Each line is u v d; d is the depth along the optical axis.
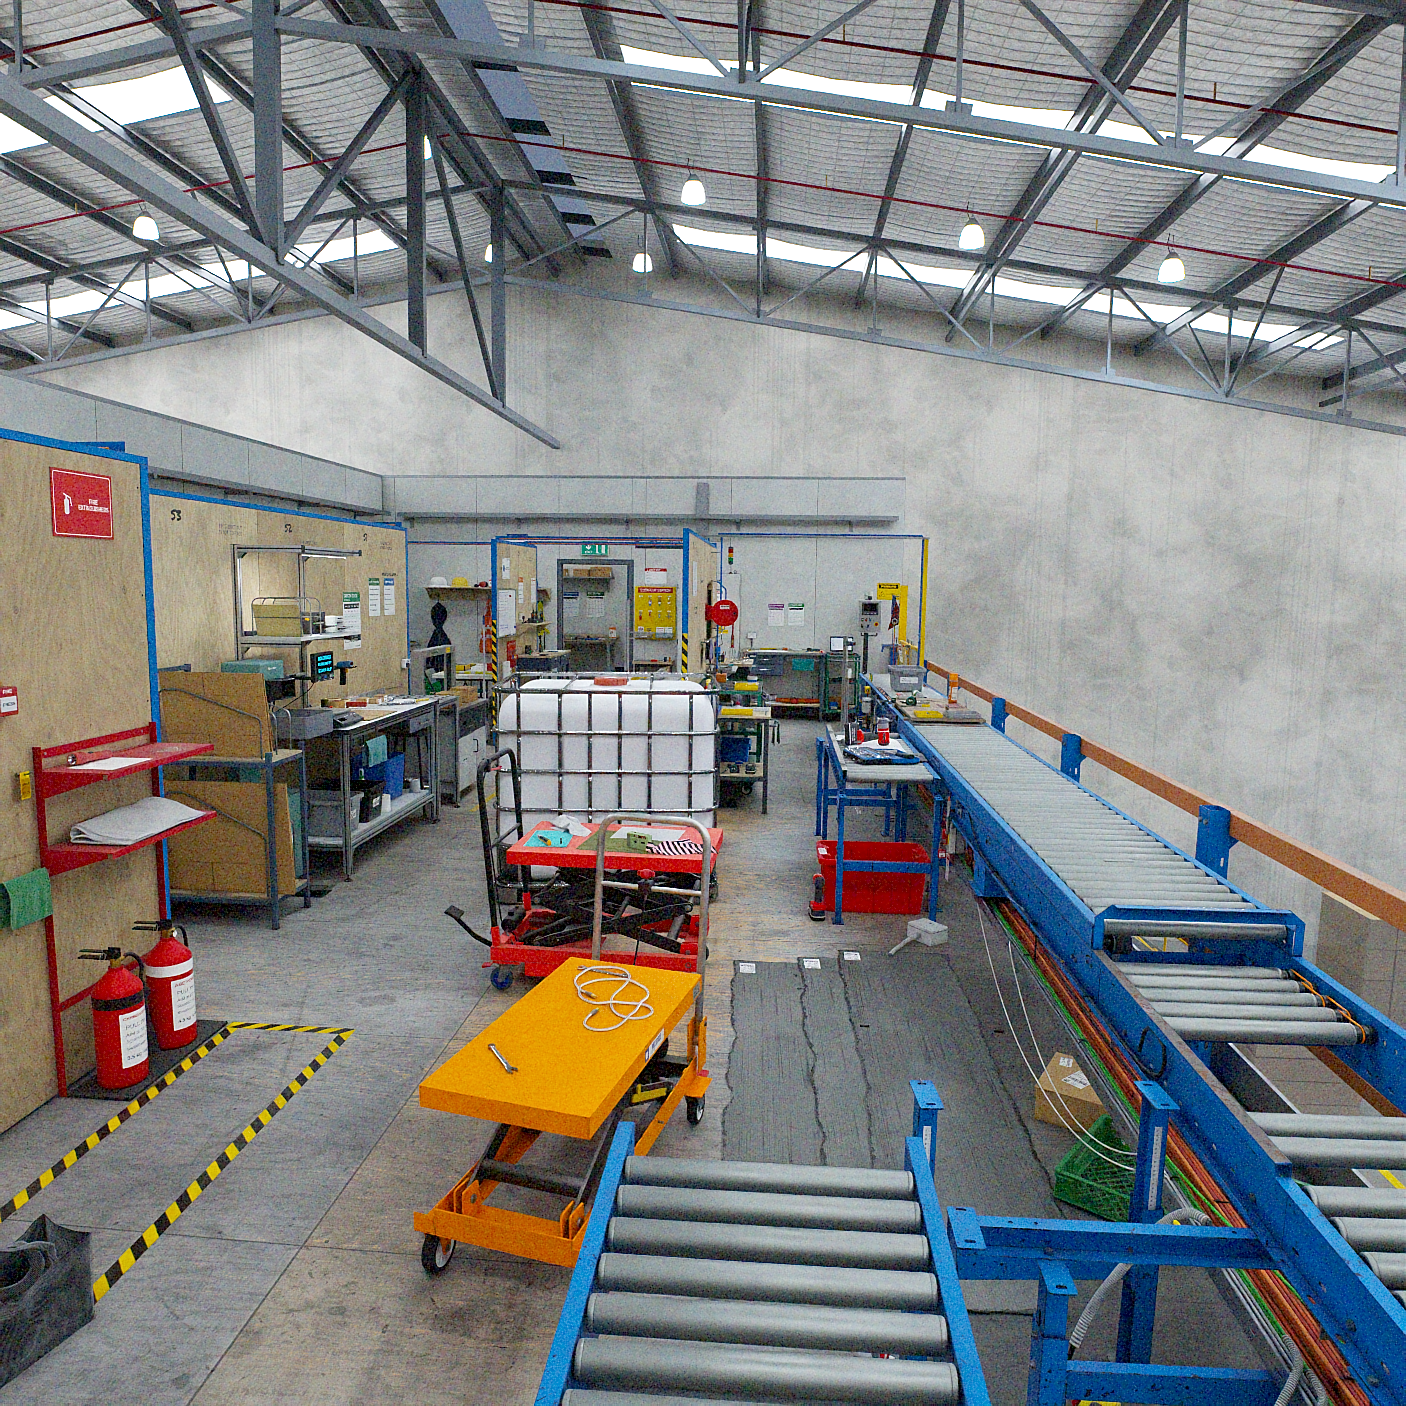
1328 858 2.805
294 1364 2.141
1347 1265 1.425
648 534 13.183
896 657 12.209
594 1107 2.264
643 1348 1.255
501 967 4.164
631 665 13.403
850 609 13.088
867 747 5.564
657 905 4.476
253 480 10.086
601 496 13.173
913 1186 1.633
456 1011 3.970
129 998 3.265
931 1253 1.463
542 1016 2.740
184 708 4.819
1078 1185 2.739
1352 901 2.640
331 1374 2.116
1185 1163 2.291
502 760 5.274
